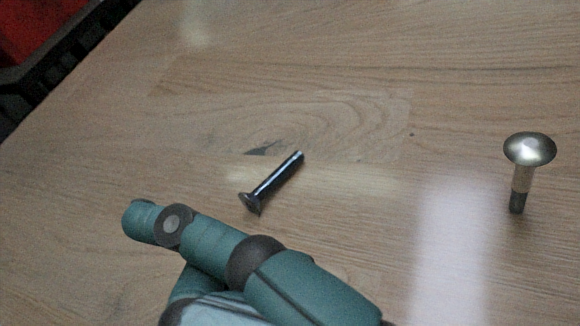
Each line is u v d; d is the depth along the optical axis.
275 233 0.285
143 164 0.399
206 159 0.368
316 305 0.080
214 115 0.412
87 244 0.348
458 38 0.357
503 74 0.309
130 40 0.646
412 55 0.364
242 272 0.094
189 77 0.487
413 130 0.303
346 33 0.428
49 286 0.330
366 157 0.302
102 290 0.306
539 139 0.187
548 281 0.202
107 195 0.386
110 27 2.976
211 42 0.532
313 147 0.329
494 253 0.222
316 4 0.498
